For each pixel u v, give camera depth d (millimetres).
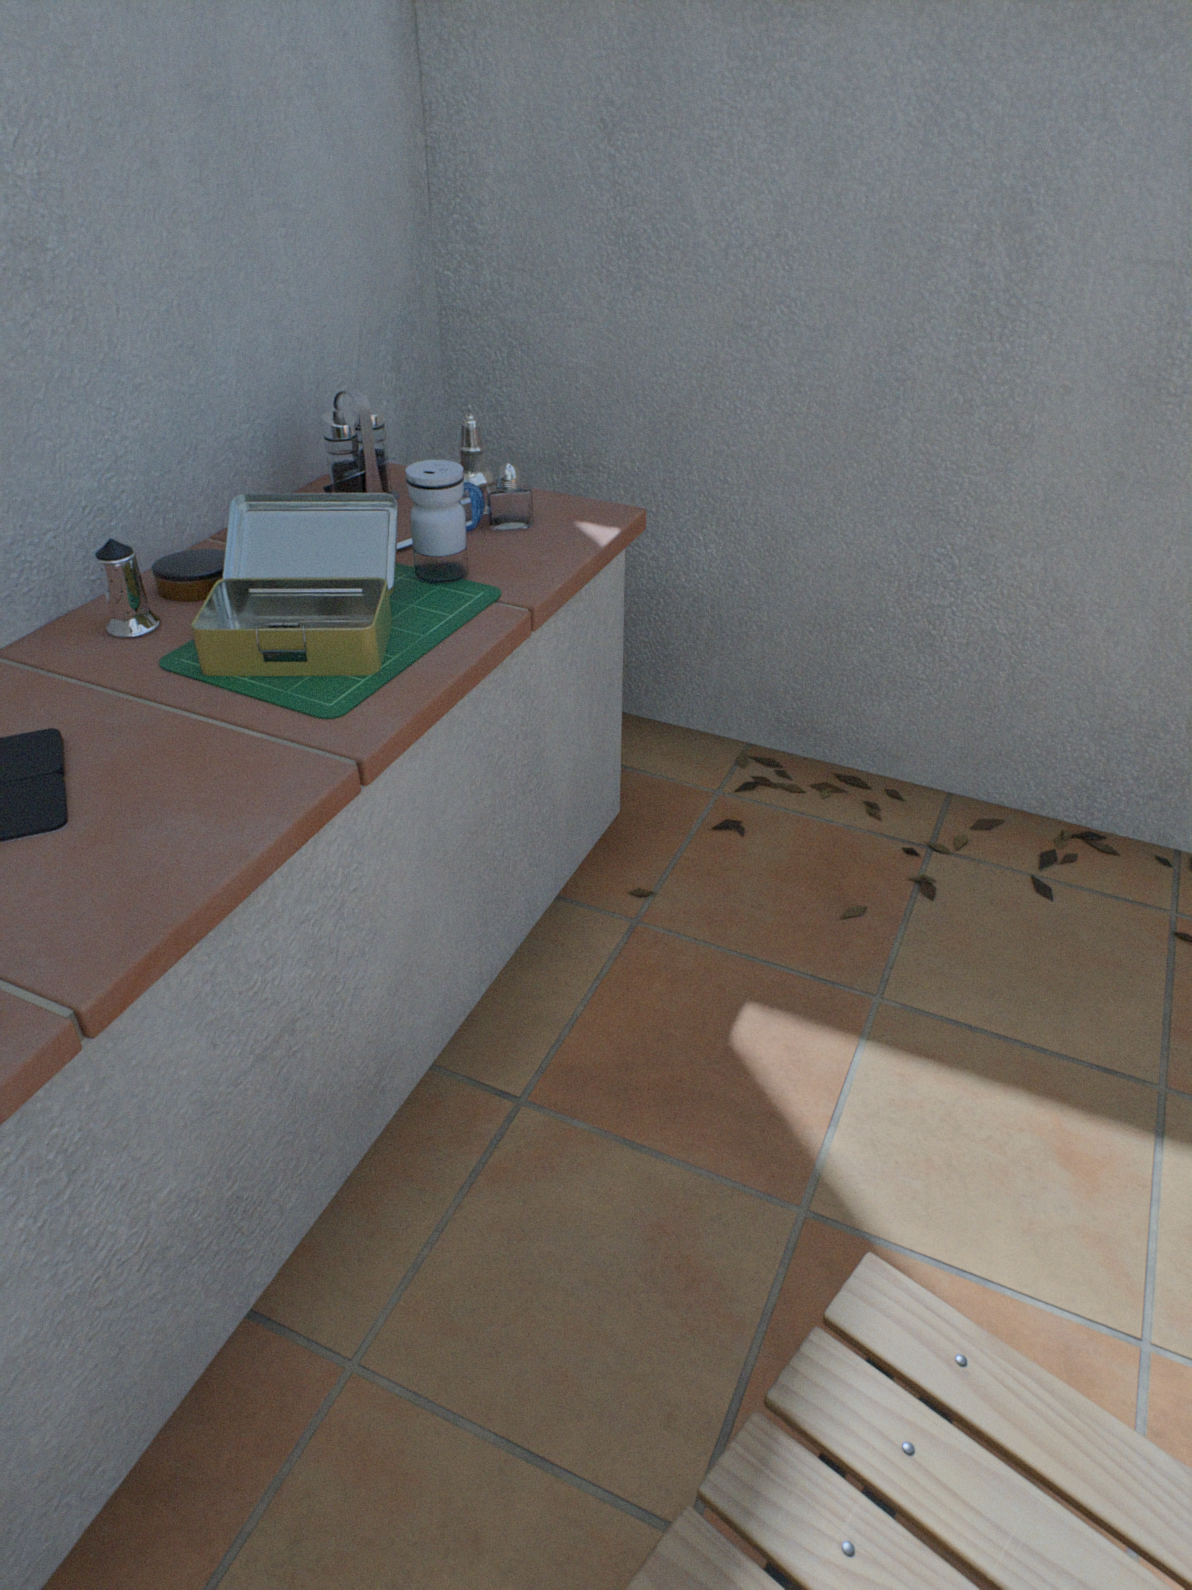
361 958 1061
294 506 1171
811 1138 1195
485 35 1404
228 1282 992
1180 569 1397
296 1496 911
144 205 1122
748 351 1477
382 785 1015
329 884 976
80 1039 728
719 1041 1304
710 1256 1084
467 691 1081
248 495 1160
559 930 1456
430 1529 892
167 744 959
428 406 1678
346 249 1417
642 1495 912
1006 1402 575
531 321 1584
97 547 1177
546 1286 1058
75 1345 820
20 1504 809
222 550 1211
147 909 789
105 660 1078
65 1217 775
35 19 970
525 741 1284
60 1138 750
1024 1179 1155
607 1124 1209
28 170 1001
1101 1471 548
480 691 1148
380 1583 862
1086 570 1447
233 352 1284
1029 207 1257
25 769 909
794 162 1332
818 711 1731
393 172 1465
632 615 1779
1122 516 1392
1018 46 1184
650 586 1736
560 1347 1011
